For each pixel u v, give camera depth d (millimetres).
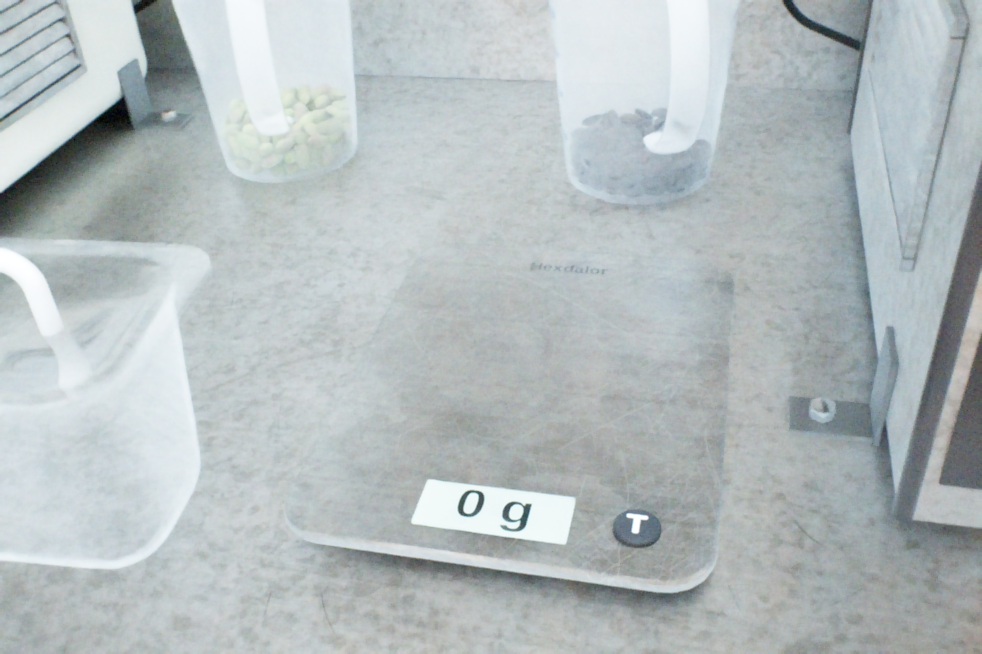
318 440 428
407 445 422
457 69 788
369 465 414
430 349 476
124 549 408
